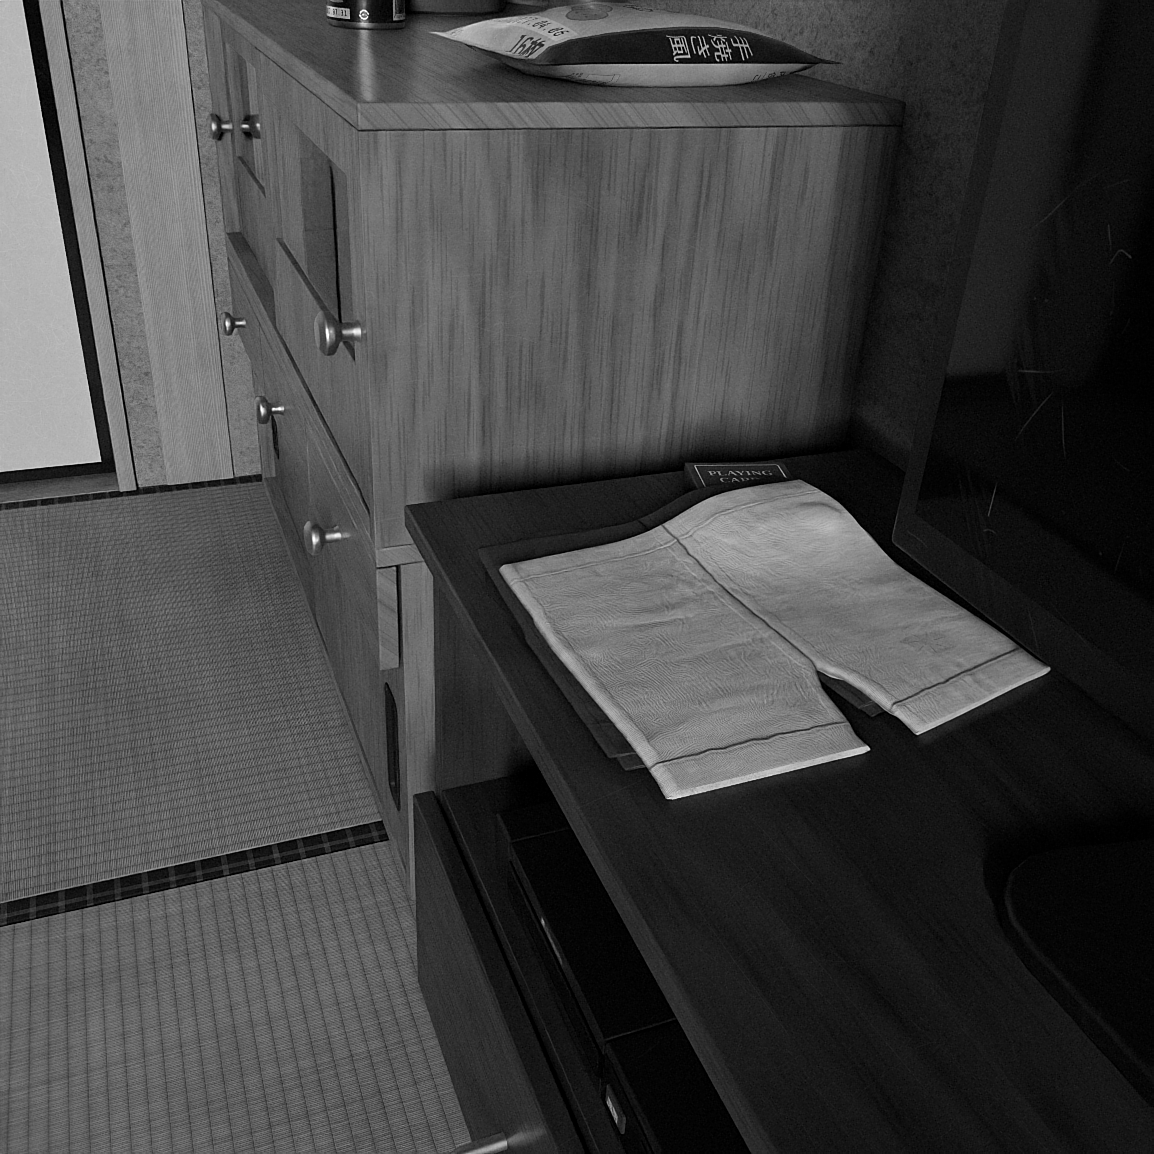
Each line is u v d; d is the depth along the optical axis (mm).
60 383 1703
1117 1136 361
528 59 755
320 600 1300
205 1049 921
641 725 517
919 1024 394
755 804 488
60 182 1574
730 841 468
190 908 1047
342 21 1046
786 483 699
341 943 1022
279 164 1070
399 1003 969
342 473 912
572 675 556
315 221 1538
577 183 749
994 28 733
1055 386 462
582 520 707
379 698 1022
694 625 592
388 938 1029
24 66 1495
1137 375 424
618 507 725
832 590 631
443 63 861
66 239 1611
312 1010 959
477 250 746
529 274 767
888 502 752
